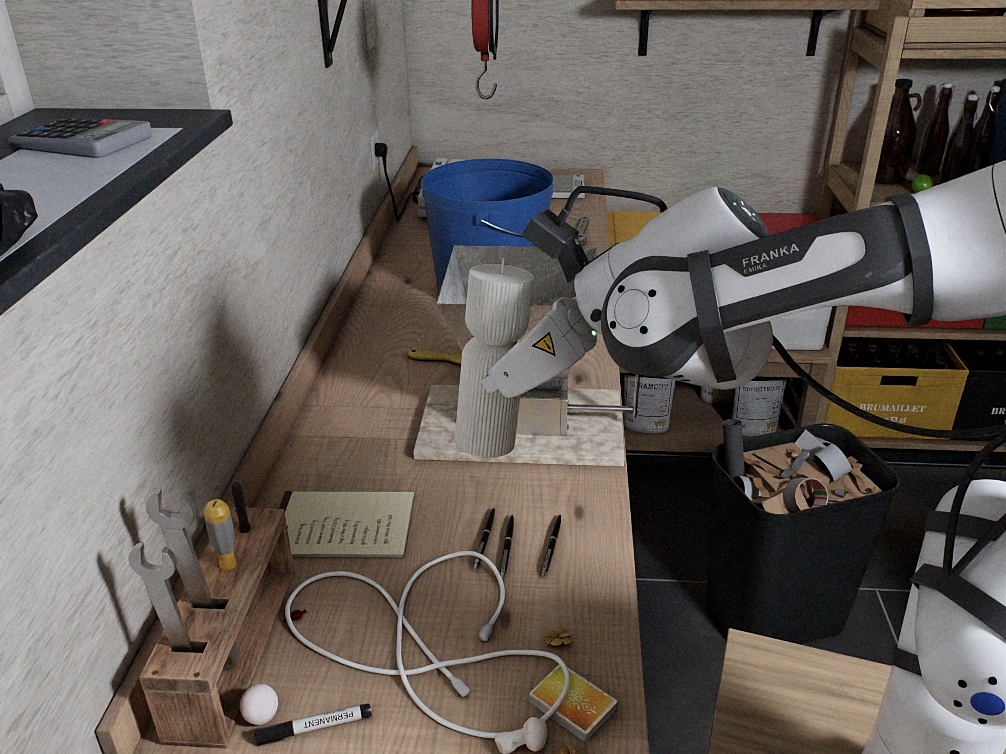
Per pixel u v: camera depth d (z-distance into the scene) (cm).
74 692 94.6
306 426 162.3
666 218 82.4
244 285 141.5
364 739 105.4
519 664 114.7
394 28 255.6
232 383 137.5
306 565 131.0
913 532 266.4
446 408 163.6
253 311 146.0
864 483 214.3
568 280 90.2
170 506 116.8
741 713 106.5
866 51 247.7
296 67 165.3
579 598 124.6
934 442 290.5
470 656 115.9
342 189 201.5
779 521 198.8
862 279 63.9
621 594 125.1
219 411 132.6
